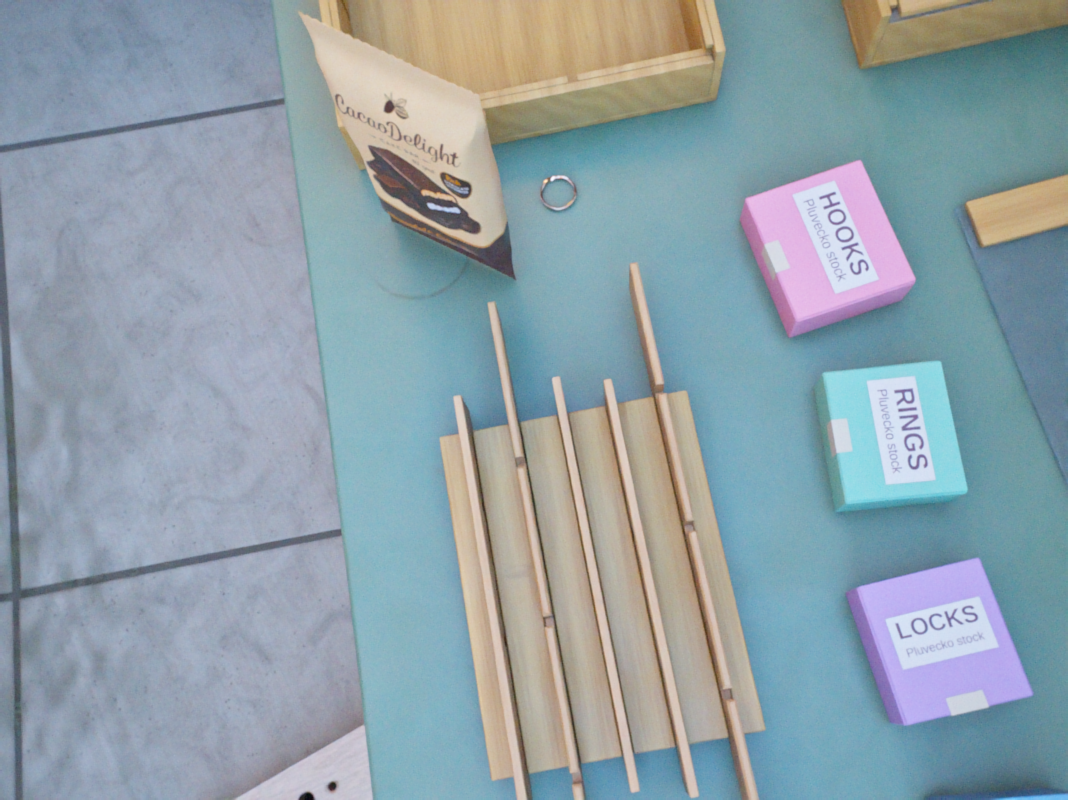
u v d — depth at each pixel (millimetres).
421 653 507
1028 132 558
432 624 510
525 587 494
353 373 547
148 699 1261
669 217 559
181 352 1376
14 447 1357
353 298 558
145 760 1243
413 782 492
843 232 522
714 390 532
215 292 1395
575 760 455
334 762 1176
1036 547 502
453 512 506
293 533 1303
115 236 1426
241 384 1359
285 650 1266
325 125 586
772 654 497
